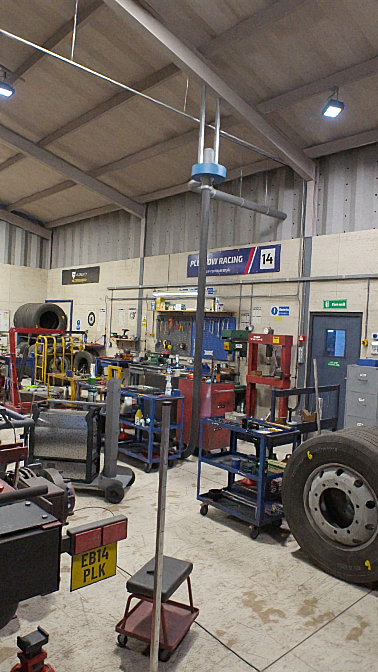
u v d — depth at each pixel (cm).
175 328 957.1
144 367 927.9
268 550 363.4
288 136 705.2
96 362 1088.5
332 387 500.8
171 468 562.1
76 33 596.8
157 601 205.9
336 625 272.3
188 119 726.5
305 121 661.5
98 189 970.8
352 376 608.9
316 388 475.4
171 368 873.4
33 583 176.3
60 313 1286.4
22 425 365.0
